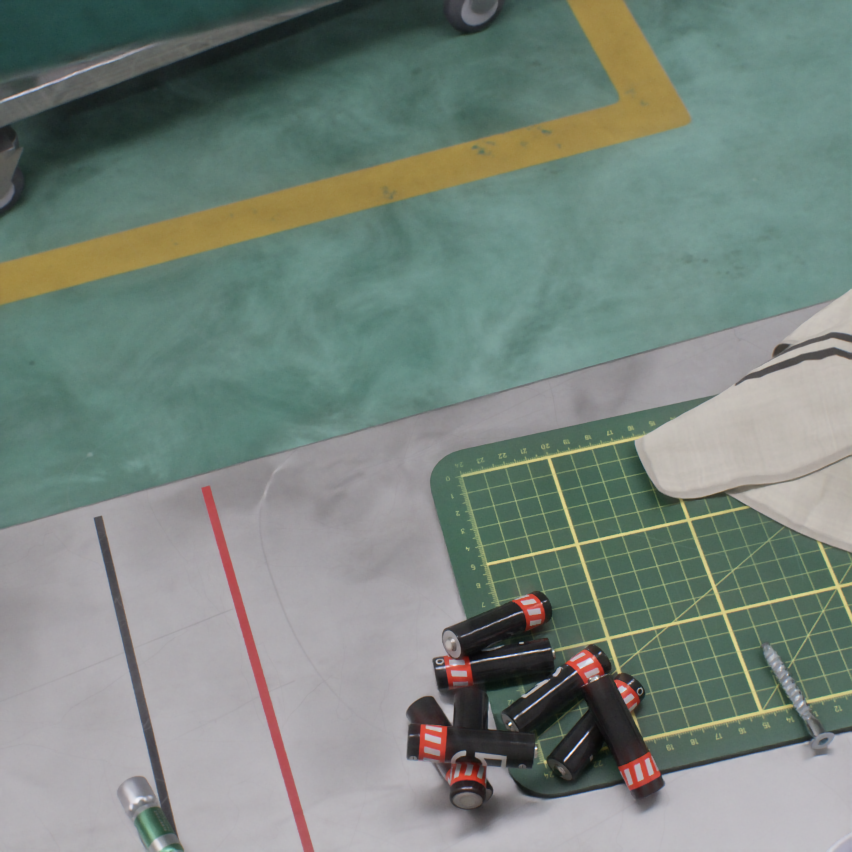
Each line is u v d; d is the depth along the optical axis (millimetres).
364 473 895
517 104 2168
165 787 799
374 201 2089
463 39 2246
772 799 774
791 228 2015
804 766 782
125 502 895
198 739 813
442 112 2170
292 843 779
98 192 2132
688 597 834
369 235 2057
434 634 836
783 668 799
